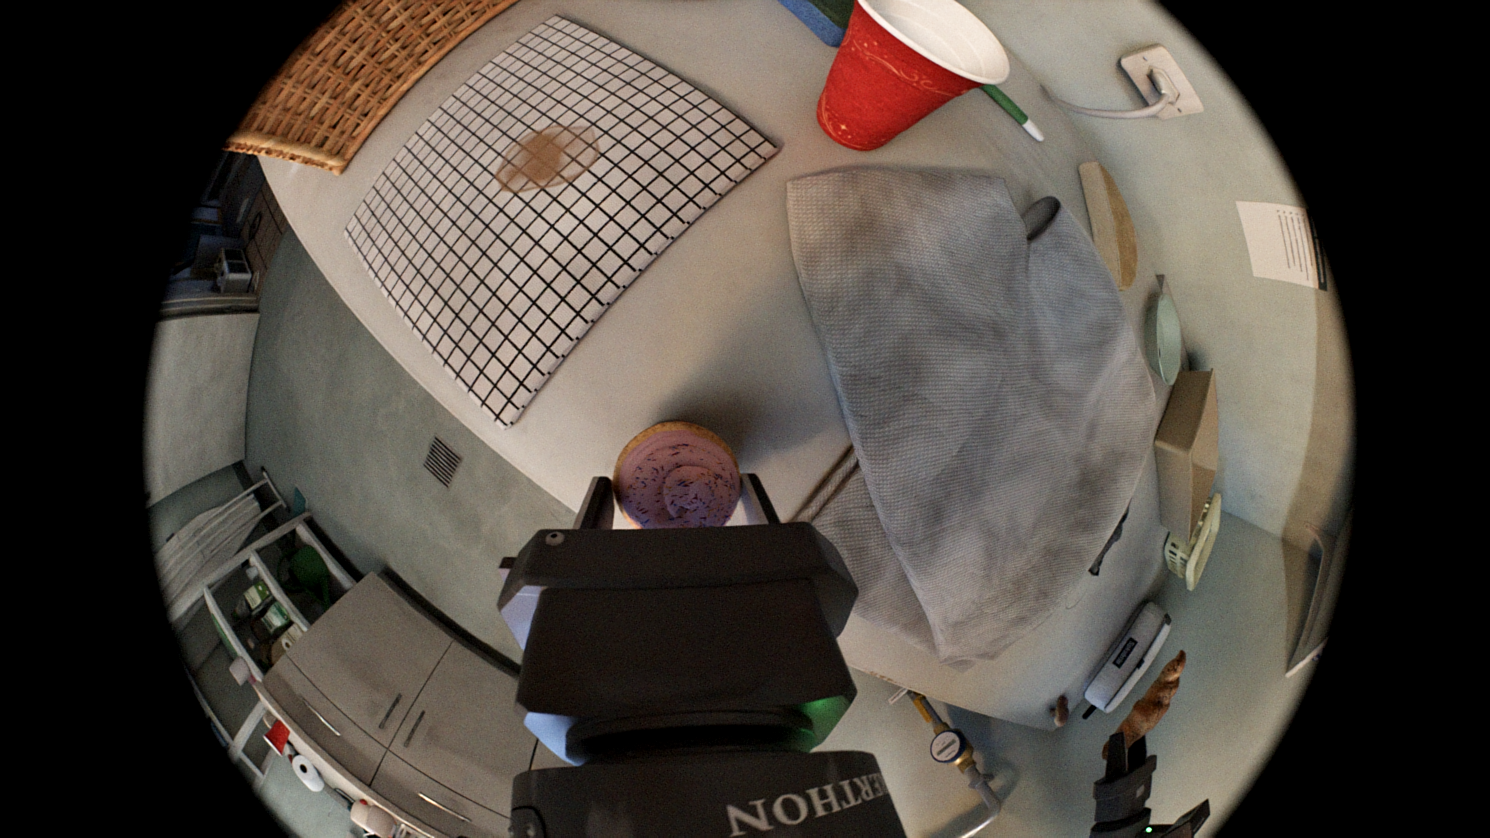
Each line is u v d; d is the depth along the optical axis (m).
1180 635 0.330
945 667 0.292
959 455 0.217
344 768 0.258
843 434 0.219
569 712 0.061
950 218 0.189
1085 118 0.184
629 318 0.185
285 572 0.725
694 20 0.137
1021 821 0.347
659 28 0.136
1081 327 0.192
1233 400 0.231
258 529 0.651
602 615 0.087
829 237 0.182
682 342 0.193
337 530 0.923
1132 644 0.366
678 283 0.185
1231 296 0.154
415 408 0.927
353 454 0.894
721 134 0.161
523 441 0.189
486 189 0.145
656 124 0.154
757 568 0.106
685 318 0.190
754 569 0.105
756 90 0.161
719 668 0.078
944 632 0.255
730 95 0.160
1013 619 0.246
